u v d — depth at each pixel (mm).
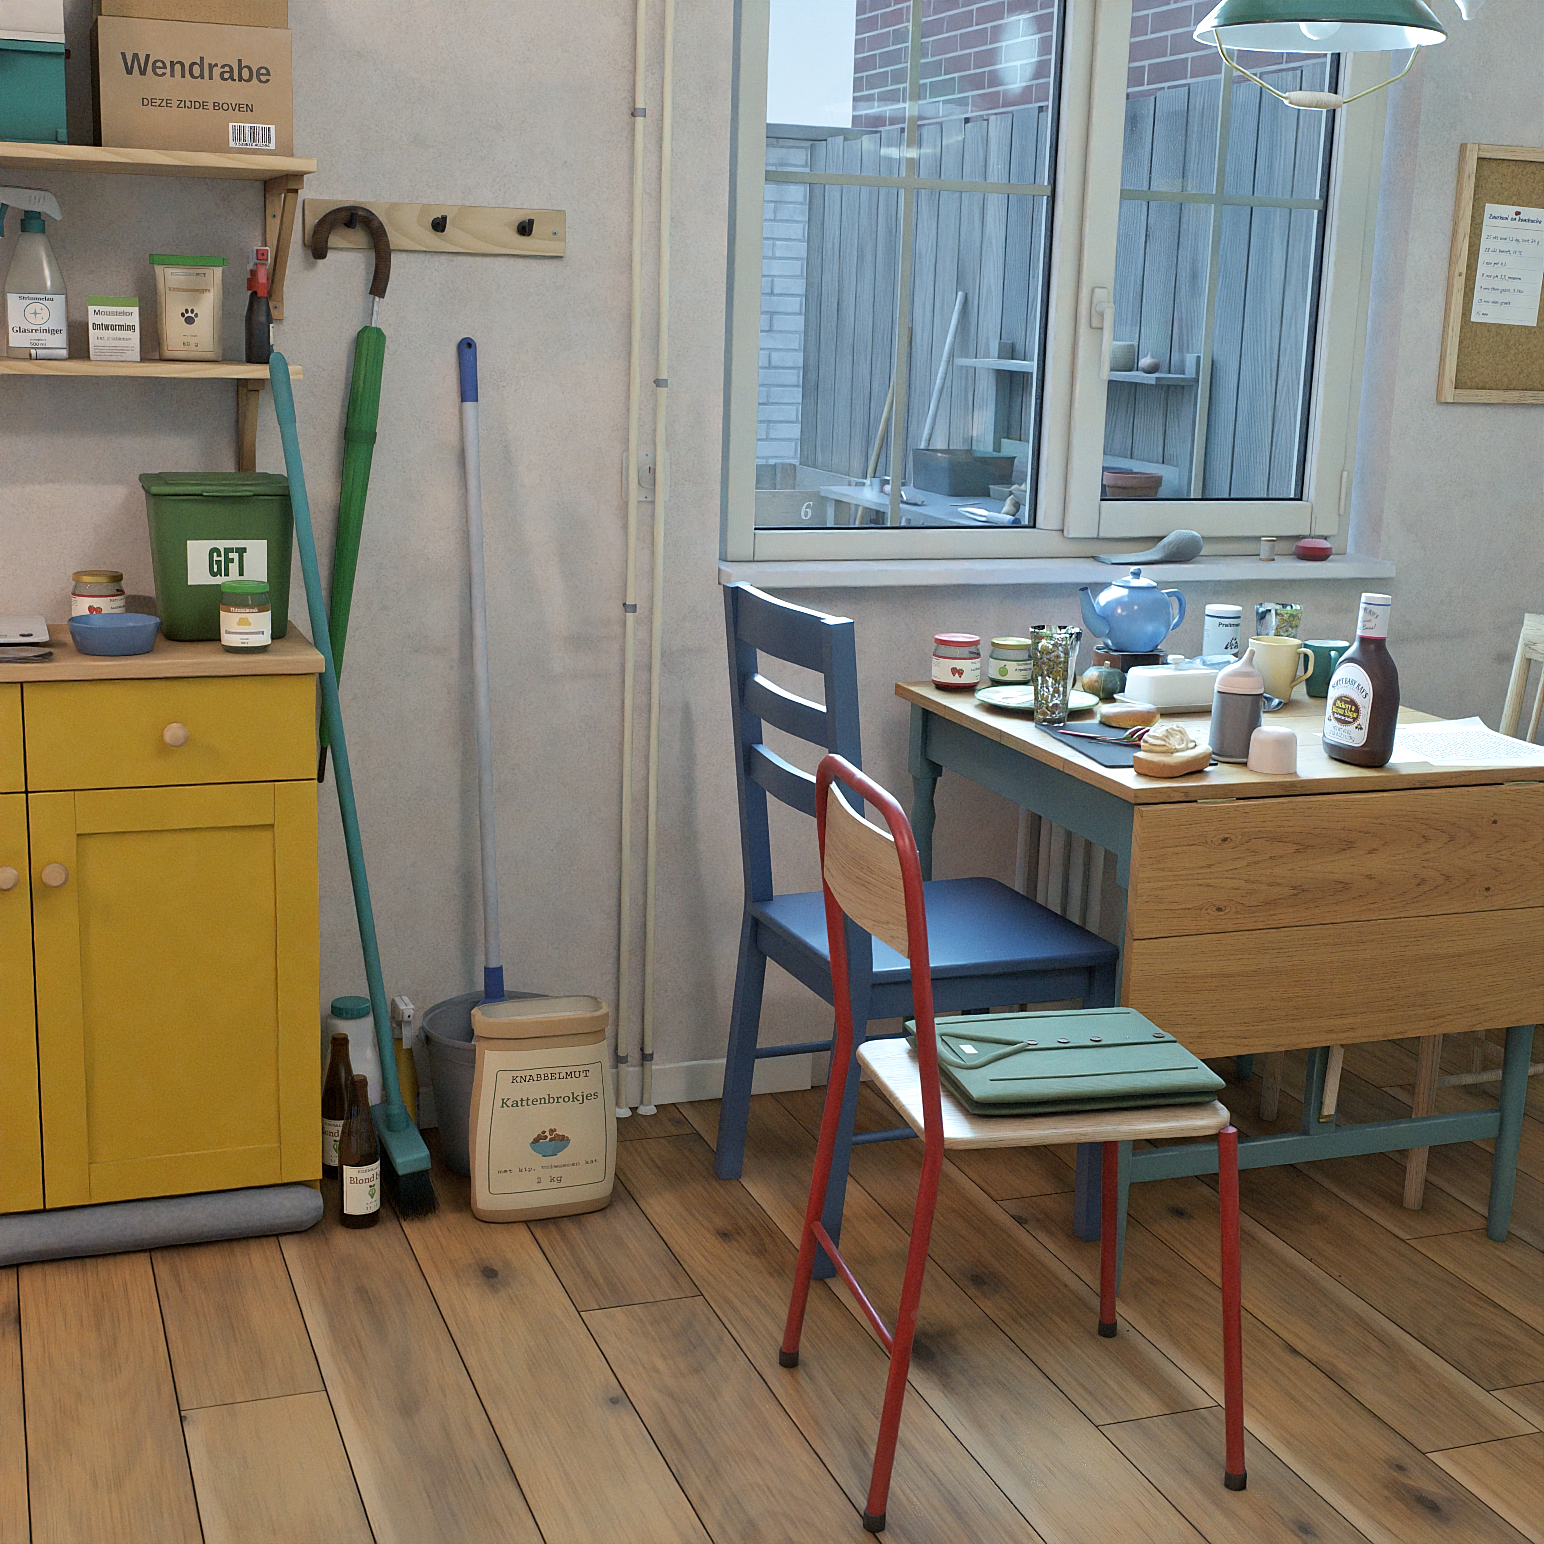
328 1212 3228
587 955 3609
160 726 2940
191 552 3026
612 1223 3223
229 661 2940
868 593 3646
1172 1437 2664
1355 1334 2950
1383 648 3001
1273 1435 2677
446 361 3317
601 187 3343
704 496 3508
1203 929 2891
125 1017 3017
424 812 3458
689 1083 3711
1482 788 3011
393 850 3454
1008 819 3834
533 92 3276
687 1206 3292
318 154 3187
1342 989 2994
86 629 2910
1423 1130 3180
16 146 2728
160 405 3186
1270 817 2890
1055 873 3785
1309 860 2928
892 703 3706
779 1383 2765
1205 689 3383
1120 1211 3000
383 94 3201
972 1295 3028
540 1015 3255
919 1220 2383
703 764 3608
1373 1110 3785
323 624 3068
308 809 3035
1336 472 3955
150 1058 3041
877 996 3008
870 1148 3541
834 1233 3054
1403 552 4004
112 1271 3014
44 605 3189
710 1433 2638
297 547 3299
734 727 3265
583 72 3296
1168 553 3796
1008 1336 2913
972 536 3751
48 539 3171
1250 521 3914
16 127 2753
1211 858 2872
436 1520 2432
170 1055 3050
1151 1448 2637
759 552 3621
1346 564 3896
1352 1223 3311
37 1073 2983
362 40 3174
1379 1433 2690
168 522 3007
